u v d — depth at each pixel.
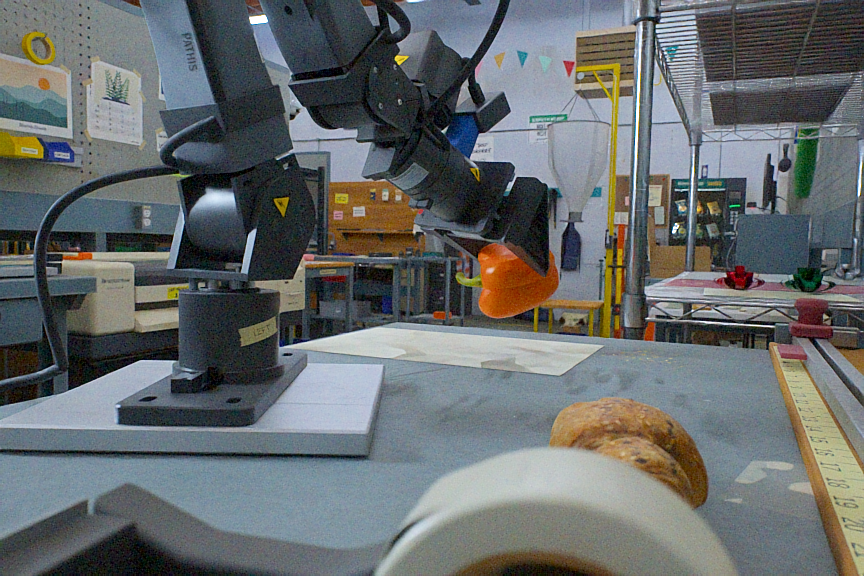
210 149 0.418
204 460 0.353
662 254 3.542
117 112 2.866
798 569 0.247
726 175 8.503
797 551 0.262
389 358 0.677
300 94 0.530
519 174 9.583
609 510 0.091
